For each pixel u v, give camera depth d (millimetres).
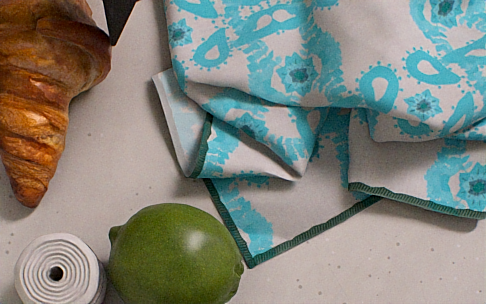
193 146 626
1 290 616
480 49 606
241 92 622
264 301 615
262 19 627
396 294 616
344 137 628
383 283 617
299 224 621
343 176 625
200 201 624
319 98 603
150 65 636
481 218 614
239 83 613
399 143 621
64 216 622
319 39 609
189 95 624
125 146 629
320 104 604
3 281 617
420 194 616
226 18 633
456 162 621
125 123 631
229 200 623
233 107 618
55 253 569
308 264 618
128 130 630
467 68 594
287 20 625
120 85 634
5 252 619
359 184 613
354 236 621
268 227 620
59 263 568
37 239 570
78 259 568
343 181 624
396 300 615
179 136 625
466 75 592
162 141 629
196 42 626
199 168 608
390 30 592
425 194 617
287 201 623
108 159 627
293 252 619
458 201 615
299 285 617
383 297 616
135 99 633
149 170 626
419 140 597
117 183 625
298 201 623
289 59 617
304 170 615
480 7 632
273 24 622
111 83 634
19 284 566
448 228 622
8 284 616
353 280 617
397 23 593
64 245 569
